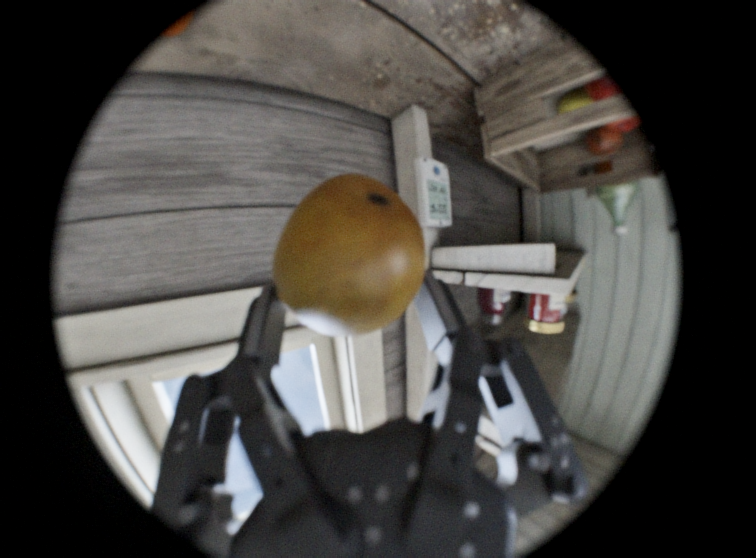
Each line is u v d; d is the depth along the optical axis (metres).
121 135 0.153
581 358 0.669
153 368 0.179
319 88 0.247
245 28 0.132
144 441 0.209
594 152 0.278
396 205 0.073
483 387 0.076
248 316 0.082
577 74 0.130
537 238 0.763
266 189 0.269
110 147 0.148
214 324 0.232
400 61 0.205
